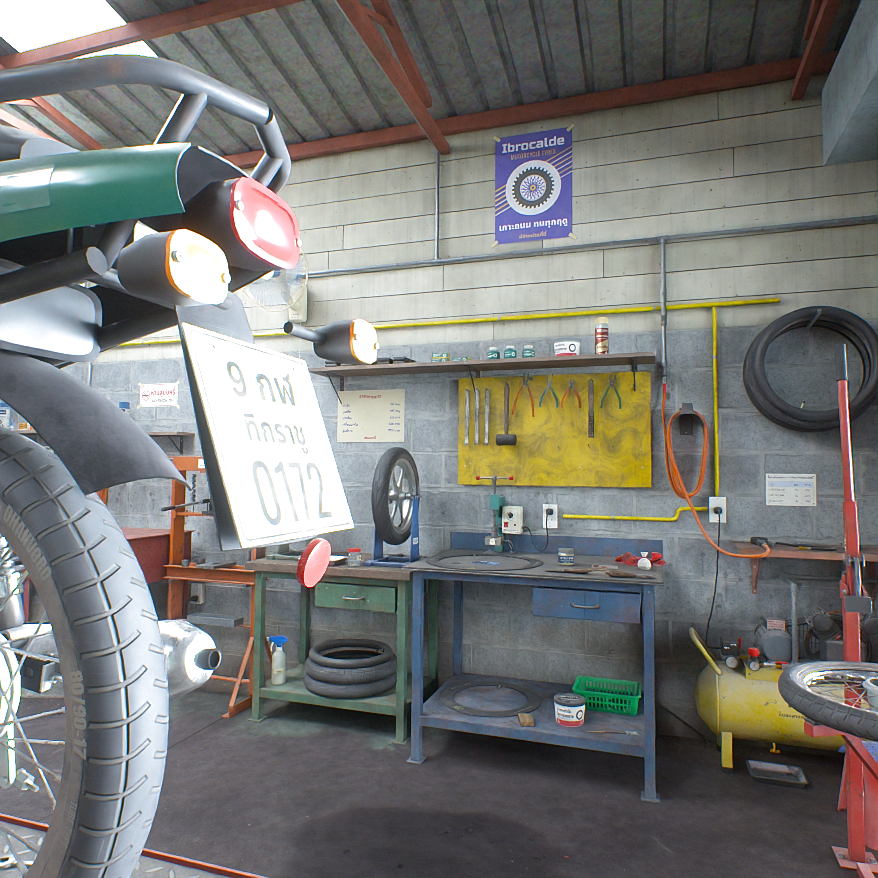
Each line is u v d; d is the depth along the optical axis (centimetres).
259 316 399.6
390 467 310.6
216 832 225.4
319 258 388.4
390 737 306.6
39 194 48.5
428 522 356.2
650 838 224.1
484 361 326.0
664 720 312.8
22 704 345.0
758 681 273.4
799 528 298.8
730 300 314.6
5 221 48.9
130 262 40.5
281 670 332.9
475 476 345.7
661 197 327.5
